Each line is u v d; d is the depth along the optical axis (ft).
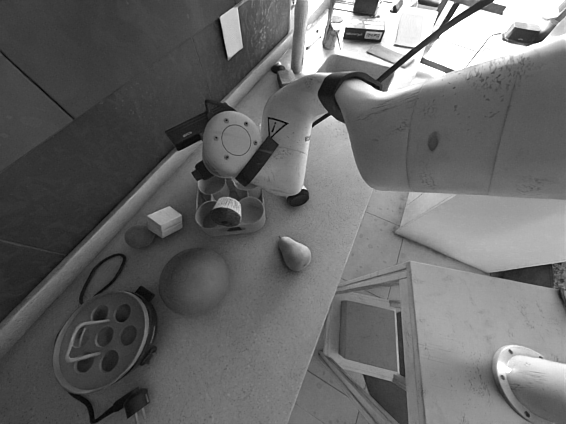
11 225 1.126
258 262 1.569
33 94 0.349
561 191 0.315
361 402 1.832
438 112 0.370
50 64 0.352
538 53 0.295
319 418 3.324
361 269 4.397
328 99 0.586
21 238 1.189
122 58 0.442
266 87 2.582
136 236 1.508
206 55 1.806
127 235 1.509
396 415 3.314
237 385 1.231
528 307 1.356
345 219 1.722
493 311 1.349
